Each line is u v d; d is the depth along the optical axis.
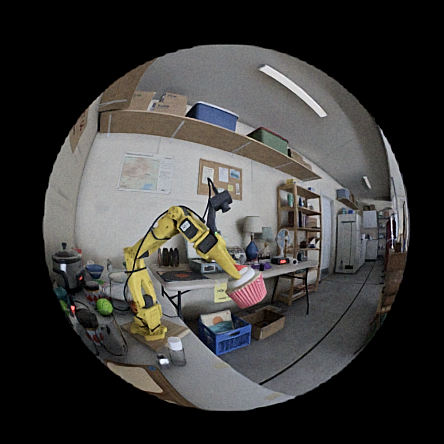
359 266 4.031
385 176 2.672
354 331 1.028
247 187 2.341
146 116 1.222
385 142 1.010
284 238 2.257
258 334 1.419
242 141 1.878
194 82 1.347
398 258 0.831
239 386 0.201
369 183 3.716
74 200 1.033
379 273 2.842
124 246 1.483
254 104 1.824
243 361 1.061
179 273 1.252
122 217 1.478
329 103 1.324
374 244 4.680
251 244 2.096
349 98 0.883
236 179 2.231
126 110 1.021
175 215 0.307
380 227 4.492
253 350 1.235
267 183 2.565
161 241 0.348
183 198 1.848
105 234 1.367
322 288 2.924
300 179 3.077
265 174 2.551
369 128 1.283
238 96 1.671
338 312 1.695
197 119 1.511
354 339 0.862
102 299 0.411
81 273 0.523
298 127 2.226
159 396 0.100
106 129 1.195
